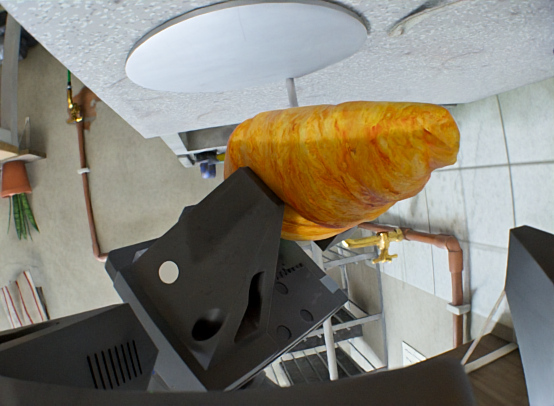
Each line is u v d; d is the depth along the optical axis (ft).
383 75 1.251
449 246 2.412
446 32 0.823
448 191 2.508
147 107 1.169
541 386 0.173
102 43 0.601
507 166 1.862
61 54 0.583
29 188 4.105
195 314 0.326
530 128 1.621
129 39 0.621
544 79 1.421
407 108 0.248
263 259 0.343
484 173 2.082
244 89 1.197
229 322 0.323
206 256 0.338
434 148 0.236
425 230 2.907
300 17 0.636
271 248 0.350
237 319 0.333
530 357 0.193
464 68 1.212
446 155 0.236
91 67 0.700
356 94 1.542
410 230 3.007
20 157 3.870
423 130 0.236
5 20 3.377
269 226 0.337
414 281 3.201
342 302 0.643
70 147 4.514
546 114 1.484
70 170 4.527
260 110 1.603
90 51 0.618
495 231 2.052
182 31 0.605
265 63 0.891
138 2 0.492
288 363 4.748
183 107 1.283
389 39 0.867
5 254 4.328
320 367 4.494
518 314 0.214
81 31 0.524
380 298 3.991
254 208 0.342
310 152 0.296
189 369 0.302
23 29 3.703
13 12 0.374
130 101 1.048
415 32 0.821
